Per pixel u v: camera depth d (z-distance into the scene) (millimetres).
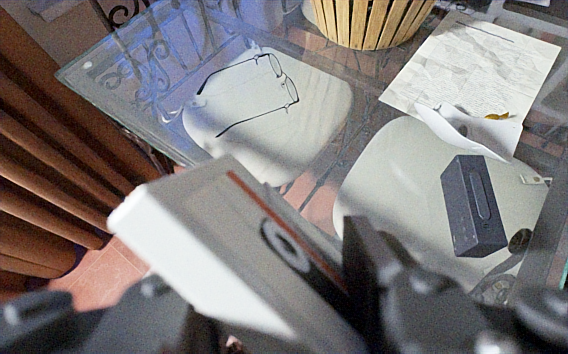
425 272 54
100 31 964
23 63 729
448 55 575
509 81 535
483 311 53
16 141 768
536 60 555
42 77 775
